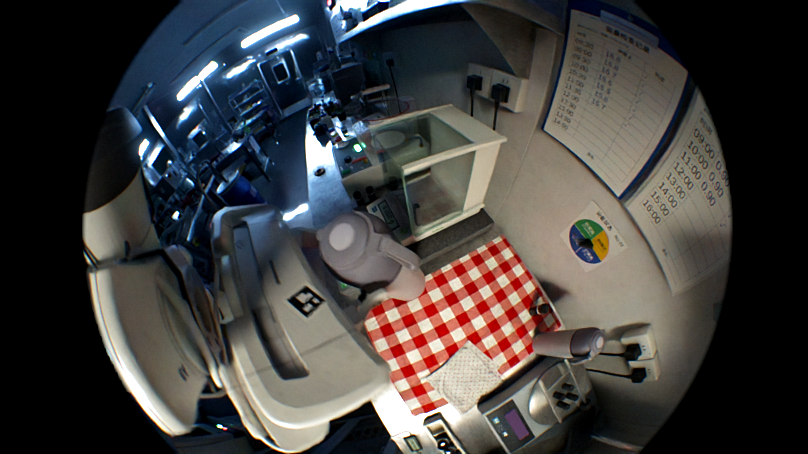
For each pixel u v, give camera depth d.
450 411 0.317
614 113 0.121
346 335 0.089
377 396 0.359
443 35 0.348
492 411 0.257
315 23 2.197
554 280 0.441
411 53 0.542
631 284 0.178
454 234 0.547
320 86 2.119
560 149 0.280
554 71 0.184
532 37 0.162
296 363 0.065
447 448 0.210
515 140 0.392
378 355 0.086
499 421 0.234
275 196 2.122
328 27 1.434
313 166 0.901
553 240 0.405
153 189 0.767
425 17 0.316
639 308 0.150
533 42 0.170
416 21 0.372
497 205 0.603
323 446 0.383
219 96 2.347
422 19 0.346
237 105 2.866
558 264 0.409
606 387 0.190
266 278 0.095
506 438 0.198
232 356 1.025
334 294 0.529
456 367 0.382
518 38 0.170
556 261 0.415
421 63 0.537
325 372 0.066
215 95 2.231
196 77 0.944
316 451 0.328
